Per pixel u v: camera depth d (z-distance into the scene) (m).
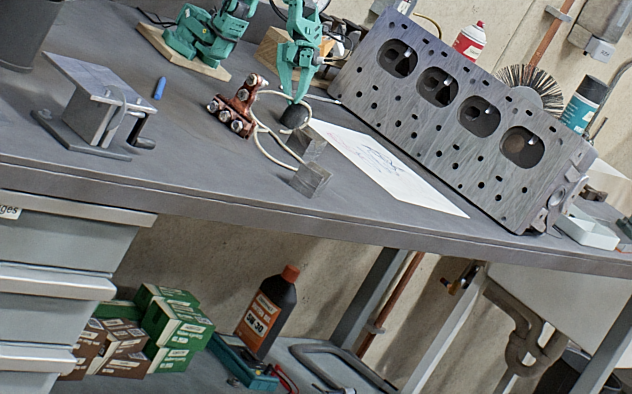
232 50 3.092
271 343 3.612
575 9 4.185
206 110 2.572
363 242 2.507
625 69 4.344
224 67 2.935
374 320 4.219
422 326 4.437
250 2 2.784
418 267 4.261
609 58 4.222
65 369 2.163
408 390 4.210
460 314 4.184
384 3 3.541
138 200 2.076
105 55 2.550
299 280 3.889
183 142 2.327
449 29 3.819
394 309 4.281
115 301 3.305
